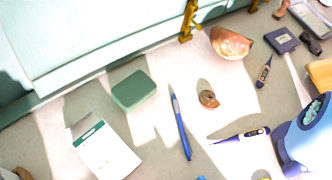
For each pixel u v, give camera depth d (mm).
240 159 420
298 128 379
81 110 378
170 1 425
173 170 373
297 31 711
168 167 374
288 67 601
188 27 509
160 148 388
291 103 534
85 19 309
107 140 341
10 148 291
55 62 321
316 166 366
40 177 289
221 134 438
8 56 271
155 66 480
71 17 286
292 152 394
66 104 374
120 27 381
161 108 432
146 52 484
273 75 567
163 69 481
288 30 673
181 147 401
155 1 395
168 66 489
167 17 459
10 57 276
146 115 415
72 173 314
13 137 303
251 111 488
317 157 344
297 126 385
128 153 341
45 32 267
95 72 418
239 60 560
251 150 437
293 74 592
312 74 521
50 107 359
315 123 336
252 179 404
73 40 320
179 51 521
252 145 444
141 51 478
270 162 433
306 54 658
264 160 432
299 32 712
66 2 261
